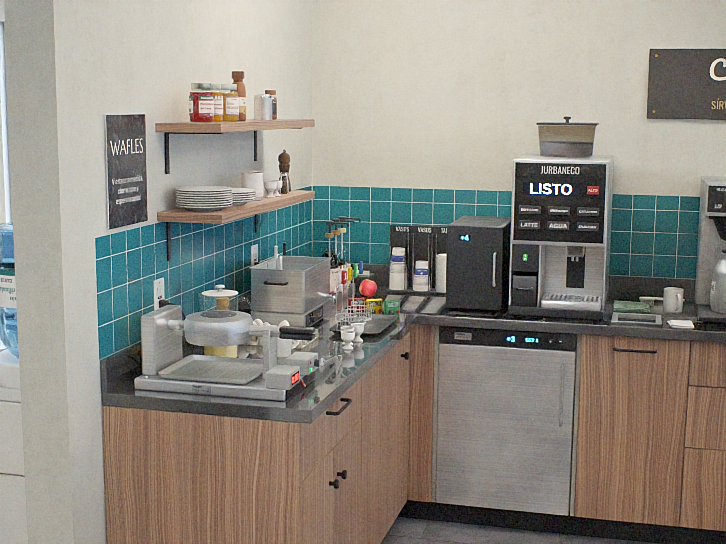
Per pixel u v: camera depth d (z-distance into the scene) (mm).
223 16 4008
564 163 4271
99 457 3241
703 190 4393
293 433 3085
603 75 4748
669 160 4730
